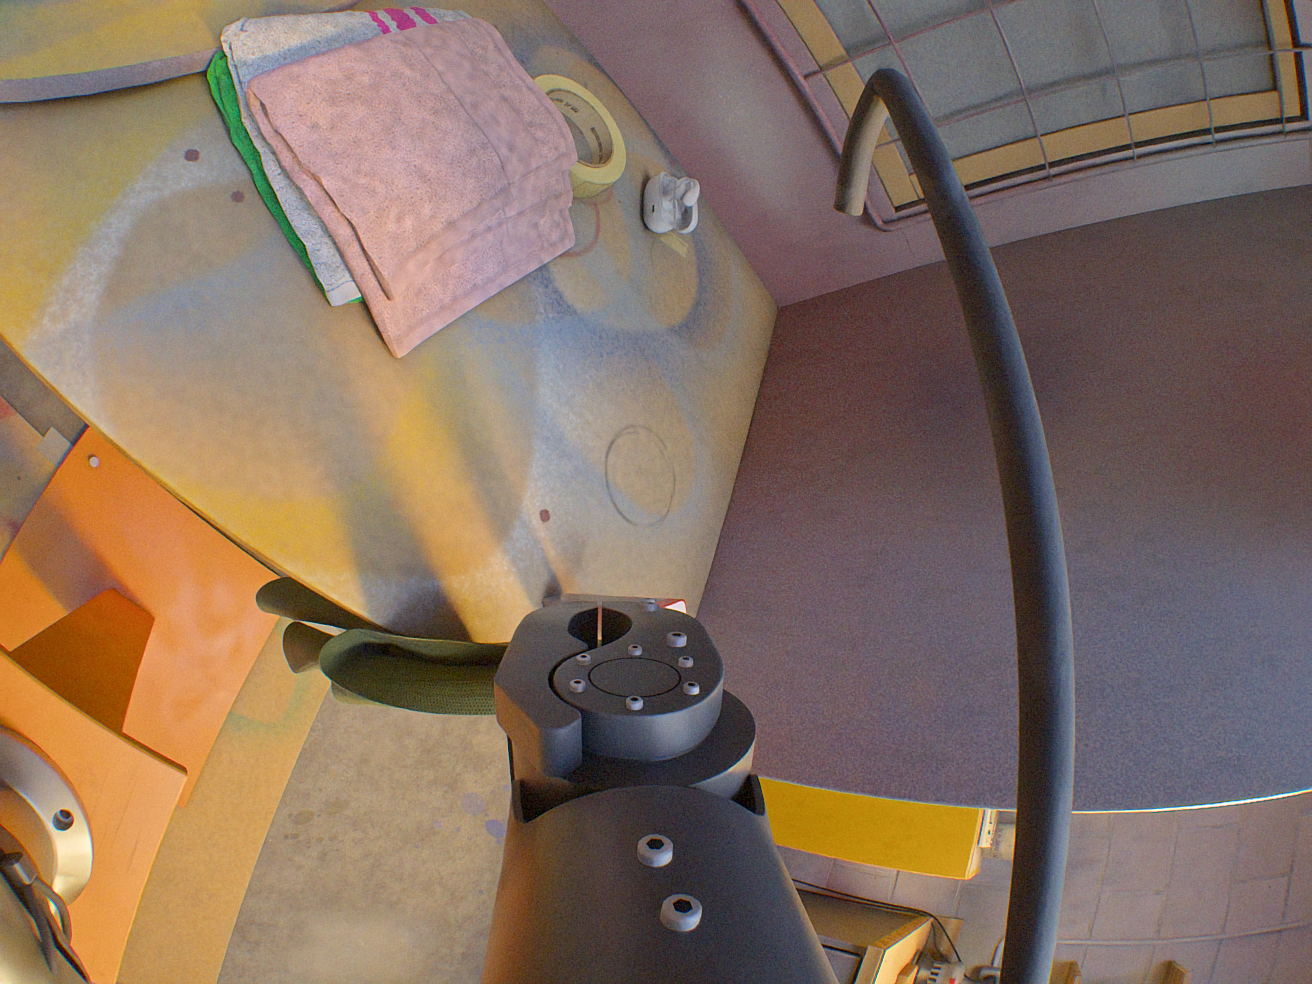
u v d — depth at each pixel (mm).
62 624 293
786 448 494
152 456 174
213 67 169
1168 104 251
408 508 271
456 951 935
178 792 176
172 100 171
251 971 580
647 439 424
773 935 60
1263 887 395
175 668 677
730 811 94
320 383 241
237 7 167
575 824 88
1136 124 284
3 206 108
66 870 104
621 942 57
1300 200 196
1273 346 202
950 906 1016
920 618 316
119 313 163
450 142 257
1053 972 688
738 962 53
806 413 504
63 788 124
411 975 831
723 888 69
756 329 592
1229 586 178
